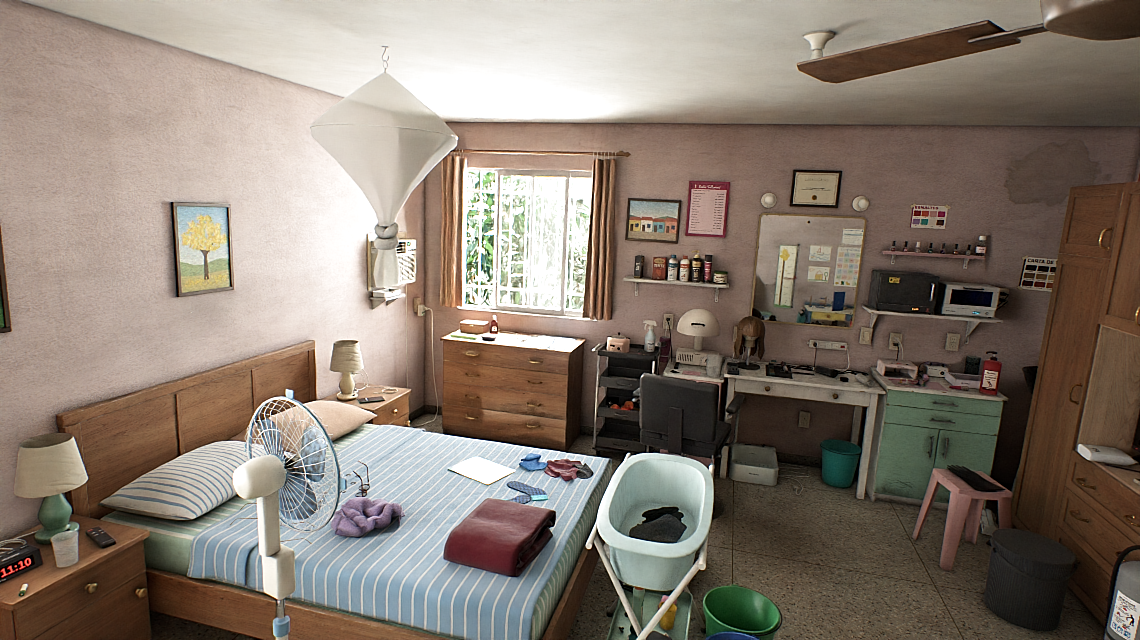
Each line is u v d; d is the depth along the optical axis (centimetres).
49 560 214.0
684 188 455.1
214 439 313.5
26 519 234.2
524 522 242.7
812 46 216.7
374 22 224.9
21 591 194.9
